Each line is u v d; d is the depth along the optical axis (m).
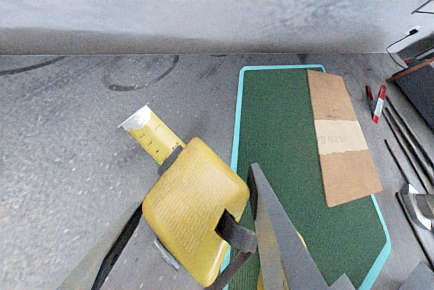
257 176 0.087
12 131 0.126
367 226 0.197
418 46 1.219
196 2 0.233
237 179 0.081
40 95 0.146
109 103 0.164
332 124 0.281
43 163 0.122
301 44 0.474
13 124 0.128
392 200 0.240
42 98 0.145
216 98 0.221
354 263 0.167
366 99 0.397
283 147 0.215
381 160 0.283
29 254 0.098
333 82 0.371
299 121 0.256
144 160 0.148
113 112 0.161
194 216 0.067
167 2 0.217
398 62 0.738
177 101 0.195
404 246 0.203
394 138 0.343
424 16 0.655
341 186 0.213
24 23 0.179
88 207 0.119
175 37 0.276
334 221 0.184
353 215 0.198
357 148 0.270
